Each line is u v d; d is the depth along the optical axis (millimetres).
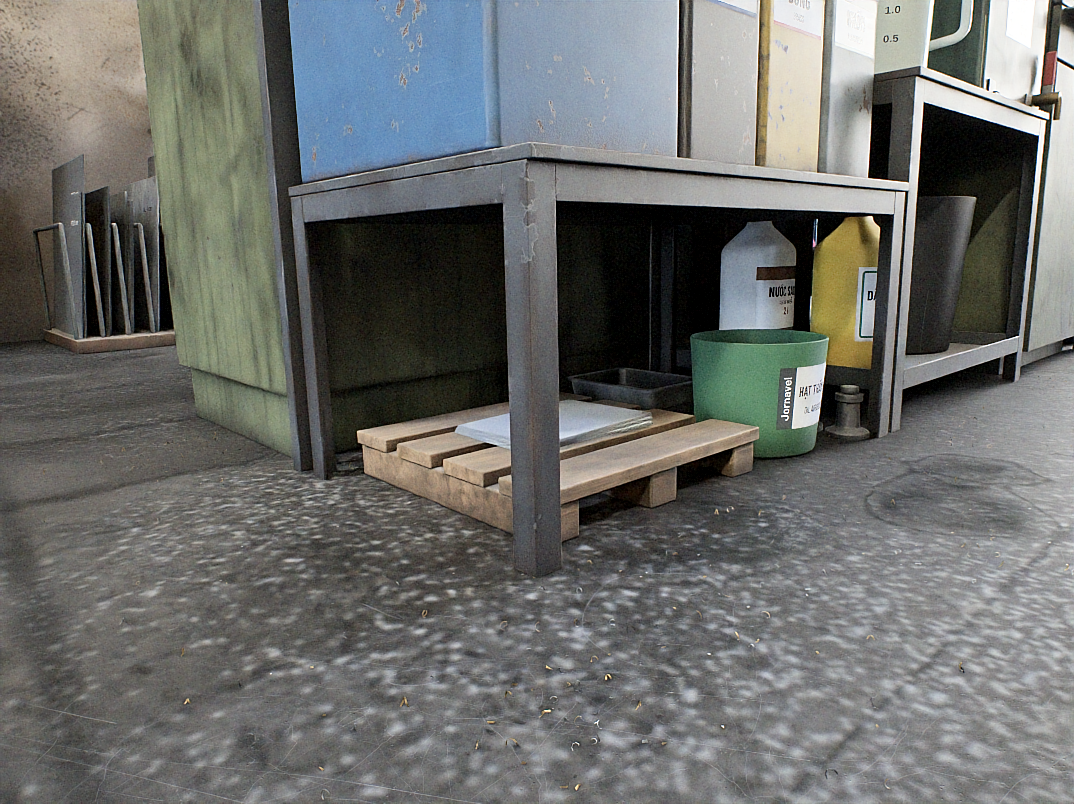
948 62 1189
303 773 394
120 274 2295
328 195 795
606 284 1337
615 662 494
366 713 445
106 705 458
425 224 989
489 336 1174
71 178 2330
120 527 765
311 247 886
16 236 2579
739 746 408
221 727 434
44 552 702
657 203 664
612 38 668
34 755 412
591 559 660
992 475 869
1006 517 732
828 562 642
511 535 721
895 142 1010
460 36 605
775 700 449
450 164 627
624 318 1381
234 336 1079
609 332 1359
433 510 796
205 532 746
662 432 880
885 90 1009
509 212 581
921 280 1321
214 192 1055
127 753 412
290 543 712
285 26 860
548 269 587
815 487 842
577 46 642
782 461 946
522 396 602
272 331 973
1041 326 1508
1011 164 1439
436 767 397
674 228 1305
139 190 2523
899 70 992
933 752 398
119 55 2712
